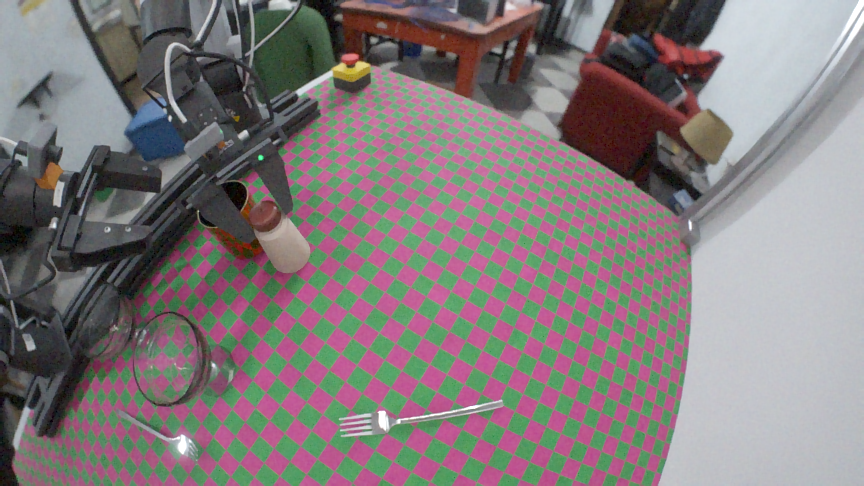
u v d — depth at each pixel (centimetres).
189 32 18.3
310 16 95.9
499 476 26.8
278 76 116.3
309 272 37.6
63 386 18.4
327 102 57.8
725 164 92.7
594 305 39.2
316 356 32.2
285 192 30.4
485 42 110.9
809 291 15.5
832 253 12.6
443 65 225.5
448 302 37.5
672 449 27.1
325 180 46.0
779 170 25.1
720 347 28.9
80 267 13.2
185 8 16.1
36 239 96.6
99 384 23.1
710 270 38.8
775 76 55.6
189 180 40.0
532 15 154.1
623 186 54.0
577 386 32.9
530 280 40.3
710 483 17.2
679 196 91.6
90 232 13.7
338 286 37.1
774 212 25.4
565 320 37.6
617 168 154.9
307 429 27.7
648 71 152.8
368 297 36.8
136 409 23.4
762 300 23.8
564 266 42.1
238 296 34.5
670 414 30.6
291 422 27.8
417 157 50.5
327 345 33.1
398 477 26.1
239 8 25.0
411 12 105.2
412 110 58.1
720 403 23.6
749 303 26.3
